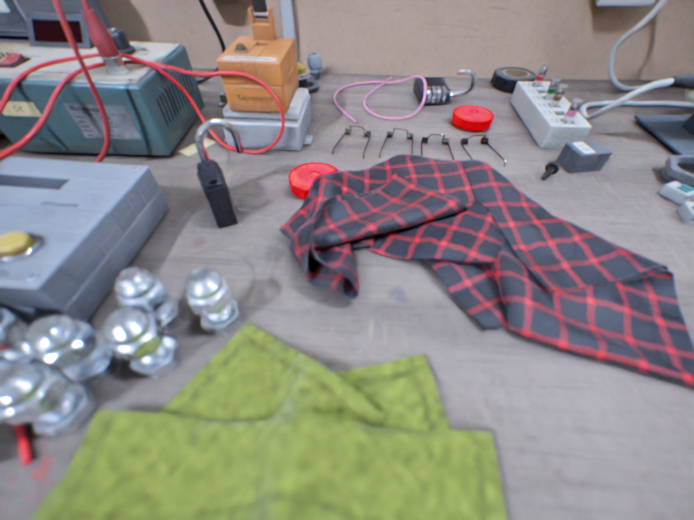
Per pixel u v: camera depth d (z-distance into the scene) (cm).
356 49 52.2
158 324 18.8
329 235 25.4
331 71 54.8
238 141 27.9
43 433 17.3
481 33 49.6
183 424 17.2
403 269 25.8
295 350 20.2
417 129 41.2
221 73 31.8
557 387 19.8
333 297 24.0
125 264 25.1
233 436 16.4
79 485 15.4
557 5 46.7
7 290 19.1
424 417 18.1
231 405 18.5
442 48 51.3
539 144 38.6
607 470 17.0
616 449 17.6
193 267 25.9
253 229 28.8
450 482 15.6
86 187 24.9
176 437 16.8
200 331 22.1
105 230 23.0
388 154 37.2
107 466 16.0
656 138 39.8
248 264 26.1
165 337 20.7
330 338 21.8
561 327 21.1
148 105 32.0
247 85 32.8
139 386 19.6
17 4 39.1
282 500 13.3
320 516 13.5
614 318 22.3
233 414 18.2
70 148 35.4
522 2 46.7
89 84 28.3
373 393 19.0
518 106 44.3
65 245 20.9
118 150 35.4
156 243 27.6
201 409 18.4
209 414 18.2
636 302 23.2
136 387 19.6
